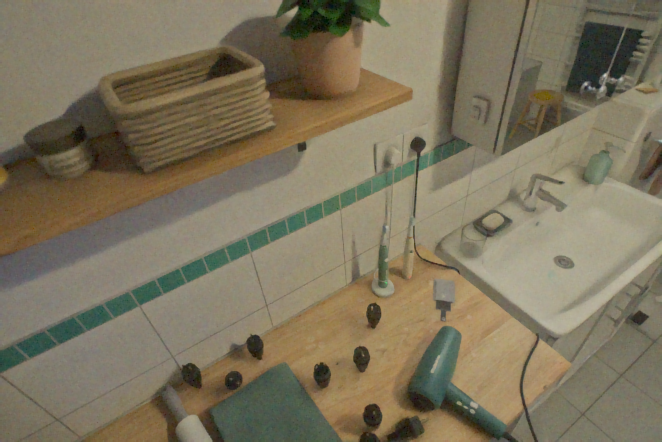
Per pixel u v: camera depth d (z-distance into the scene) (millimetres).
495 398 864
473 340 978
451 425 829
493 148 940
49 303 677
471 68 899
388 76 835
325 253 1018
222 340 971
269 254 904
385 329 1024
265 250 890
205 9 574
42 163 473
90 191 462
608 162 1414
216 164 493
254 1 606
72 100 541
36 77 506
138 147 462
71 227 434
